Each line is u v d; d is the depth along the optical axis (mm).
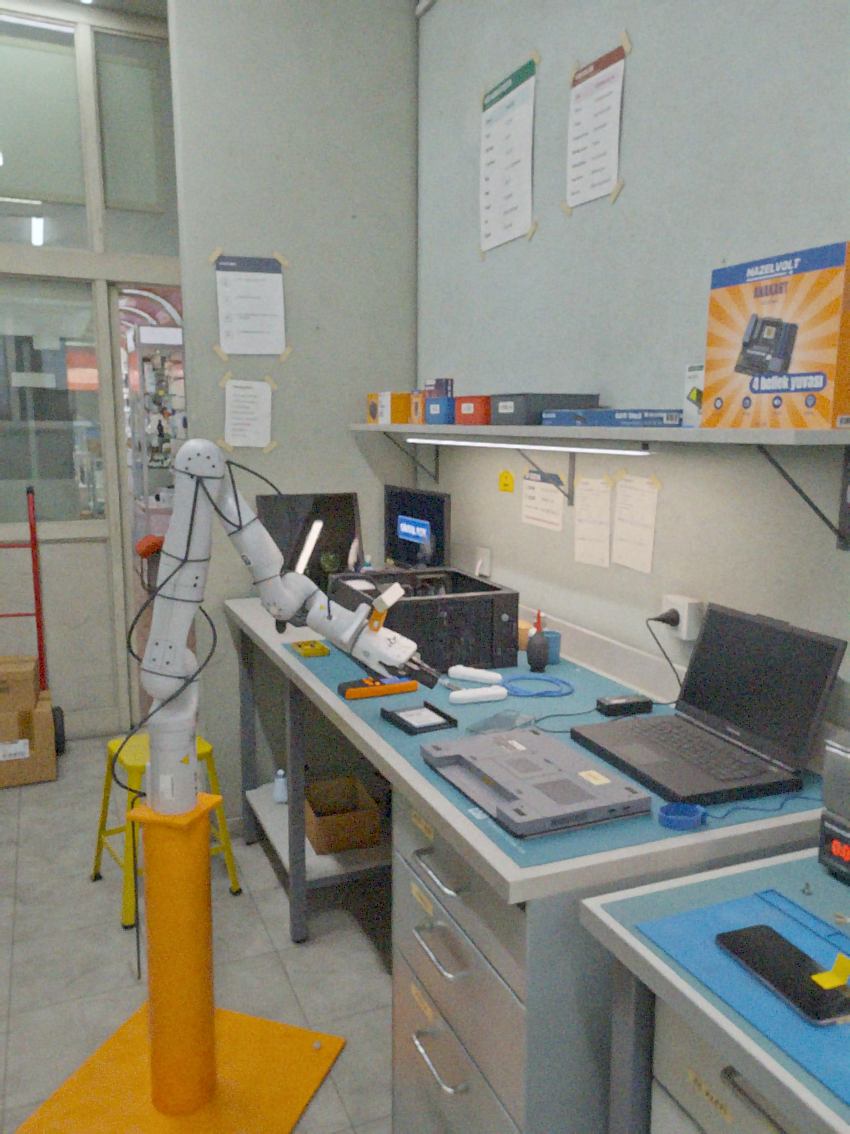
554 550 2367
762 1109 877
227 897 2756
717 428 1540
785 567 1635
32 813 3341
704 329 1794
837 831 1148
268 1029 2151
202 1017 1887
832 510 1532
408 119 2995
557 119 2239
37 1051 2103
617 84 2004
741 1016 898
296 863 2472
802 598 1603
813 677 1487
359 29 2891
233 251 2846
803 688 1499
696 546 1852
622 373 2049
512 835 1288
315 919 2636
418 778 1505
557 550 2353
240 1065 2035
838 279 1311
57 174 3802
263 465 2988
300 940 2517
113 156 3871
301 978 2363
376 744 1661
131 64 3844
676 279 1863
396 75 2958
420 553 2855
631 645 2079
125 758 2638
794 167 1569
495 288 2582
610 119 2035
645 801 1361
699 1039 1008
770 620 1600
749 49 1652
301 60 2837
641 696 1859
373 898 2751
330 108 2893
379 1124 1886
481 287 2661
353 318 3027
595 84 2080
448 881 1433
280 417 2984
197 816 1806
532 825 1281
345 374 3047
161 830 1790
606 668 2138
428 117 2935
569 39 2174
